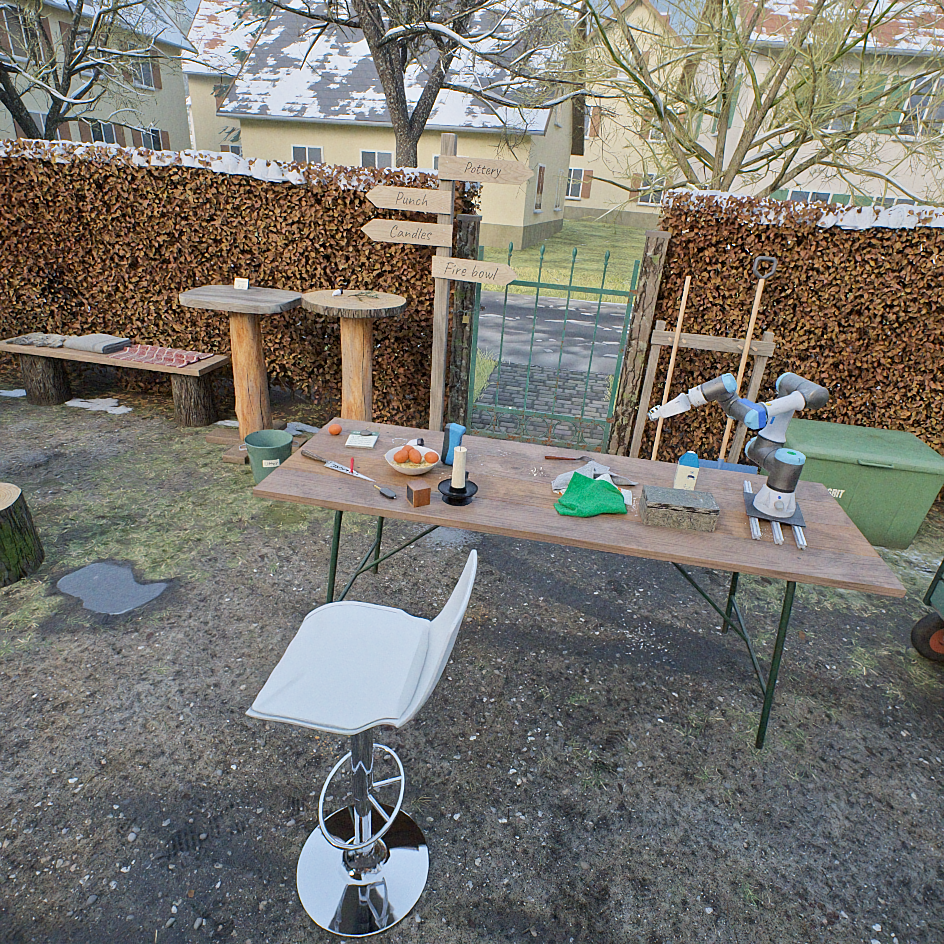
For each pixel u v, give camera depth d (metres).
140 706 2.065
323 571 2.836
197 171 3.963
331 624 1.410
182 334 4.431
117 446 3.893
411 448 2.140
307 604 2.613
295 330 4.271
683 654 2.497
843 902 1.645
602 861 1.699
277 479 2.024
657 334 3.561
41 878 1.556
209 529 3.091
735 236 3.516
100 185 4.343
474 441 2.444
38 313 4.644
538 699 2.221
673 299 3.776
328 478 2.057
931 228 3.596
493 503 1.981
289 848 1.670
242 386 3.809
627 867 1.689
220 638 2.388
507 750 2.011
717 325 3.774
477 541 3.171
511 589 2.815
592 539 1.820
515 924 1.538
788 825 1.839
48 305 4.529
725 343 3.514
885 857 1.769
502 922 1.540
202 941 1.456
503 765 1.957
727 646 2.561
